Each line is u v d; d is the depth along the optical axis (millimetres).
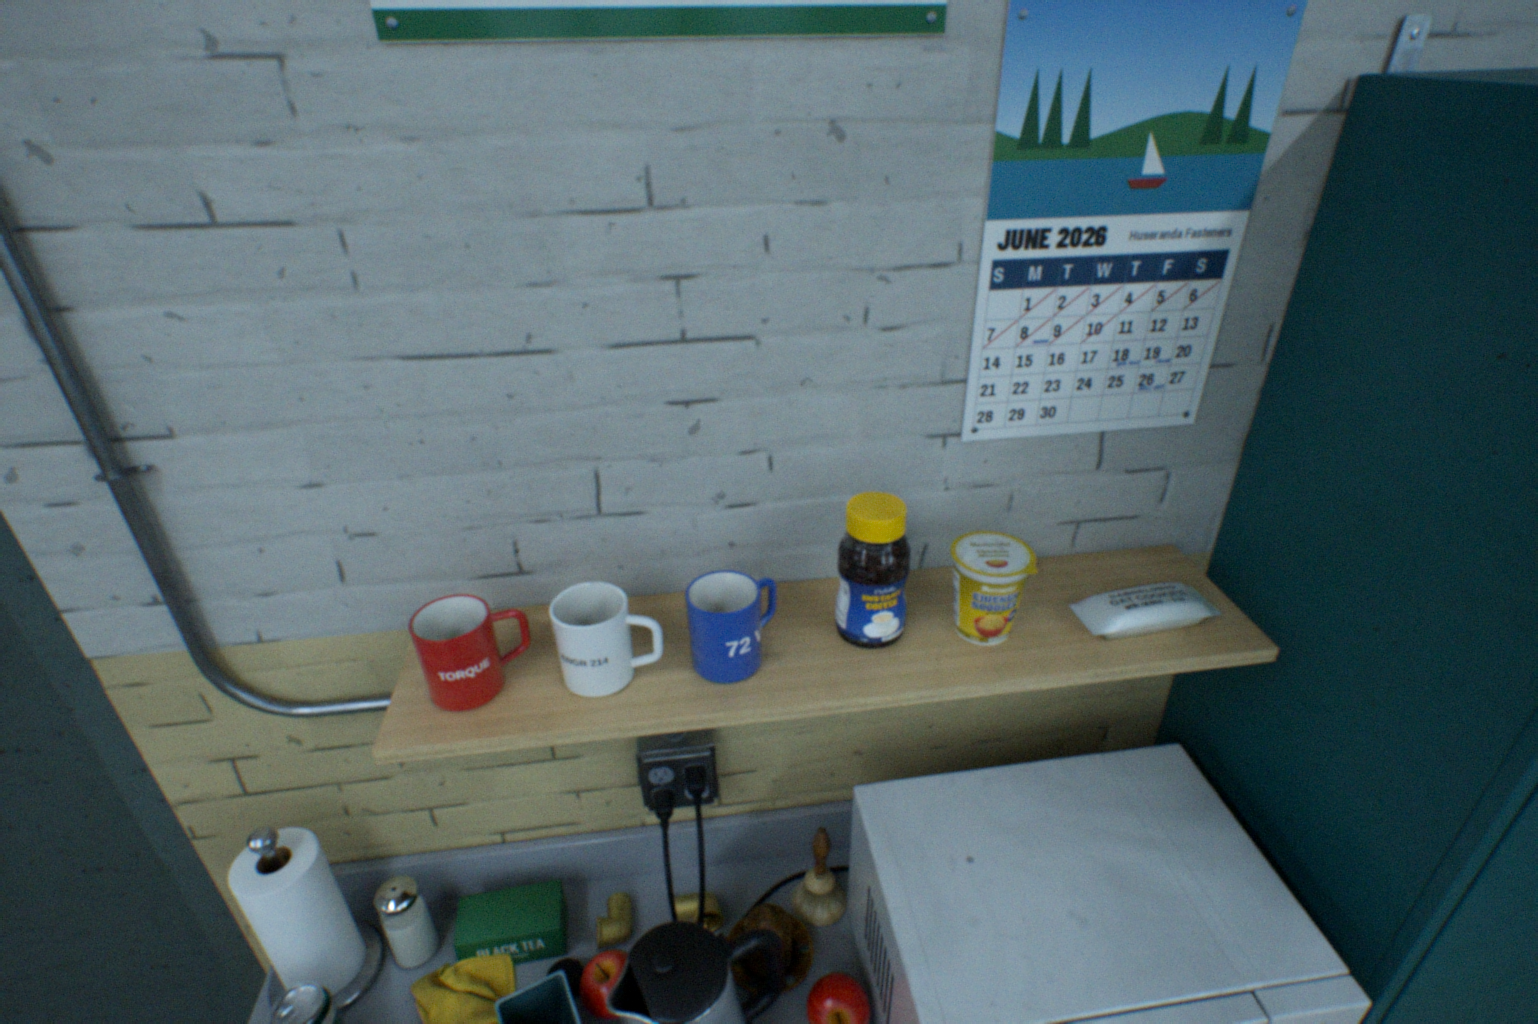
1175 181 872
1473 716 778
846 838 1305
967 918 920
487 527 960
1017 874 967
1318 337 924
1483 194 730
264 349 823
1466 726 786
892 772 1276
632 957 937
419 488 923
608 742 1157
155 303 787
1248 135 859
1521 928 876
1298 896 1028
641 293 852
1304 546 971
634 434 930
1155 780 1084
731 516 1002
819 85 779
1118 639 957
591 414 910
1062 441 1019
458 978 1107
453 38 713
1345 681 926
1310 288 929
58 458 847
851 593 918
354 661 1026
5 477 849
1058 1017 828
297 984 1010
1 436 828
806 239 850
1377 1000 921
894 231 859
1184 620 958
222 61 701
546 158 775
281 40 700
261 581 951
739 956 959
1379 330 845
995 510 1056
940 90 797
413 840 1197
